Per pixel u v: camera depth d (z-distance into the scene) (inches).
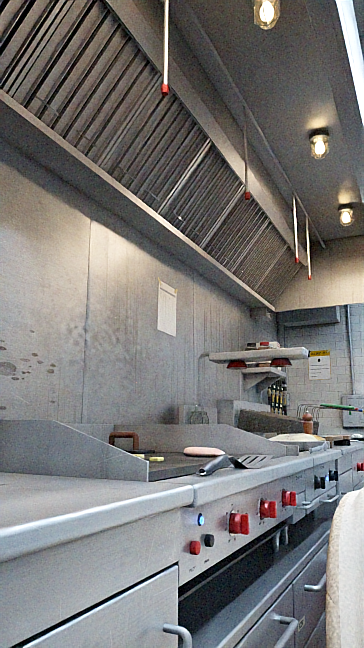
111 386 85.79
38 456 36.00
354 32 66.97
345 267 158.50
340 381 178.37
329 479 76.55
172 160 90.01
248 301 153.14
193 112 84.82
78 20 61.30
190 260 116.08
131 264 95.49
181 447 69.85
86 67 66.39
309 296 162.08
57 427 35.71
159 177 89.52
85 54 65.42
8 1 54.39
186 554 30.71
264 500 45.06
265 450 64.43
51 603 19.07
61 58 63.37
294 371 186.59
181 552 30.13
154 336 101.39
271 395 168.02
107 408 84.13
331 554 47.62
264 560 55.36
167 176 91.00
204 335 125.22
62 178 77.92
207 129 89.98
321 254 162.86
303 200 134.51
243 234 123.86
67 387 75.08
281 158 113.53
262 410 132.79
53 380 72.34
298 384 185.00
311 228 153.35
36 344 69.75
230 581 47.65
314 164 115.96
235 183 107.88
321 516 82.78
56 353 73.47
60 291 75.52
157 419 99.54
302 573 55.41
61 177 77.61
